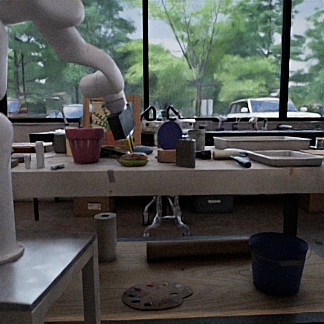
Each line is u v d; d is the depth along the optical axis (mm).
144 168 997
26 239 763
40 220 2874
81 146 1091
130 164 1017
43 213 3092
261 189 980
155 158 1256
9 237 654
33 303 499
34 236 784
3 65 630
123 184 958
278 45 25199
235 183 975
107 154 1310
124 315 1140
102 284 1360
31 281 561
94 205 2956
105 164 1095
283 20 3520
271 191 984
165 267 1514
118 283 1368
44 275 584
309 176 981
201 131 1481
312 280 1375
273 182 980
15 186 942
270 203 3420
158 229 2613
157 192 965
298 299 1230
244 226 2681
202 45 27329
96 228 1560
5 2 632
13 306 496
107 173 954
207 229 2609
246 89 22993
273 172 977
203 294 1277
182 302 1221
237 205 3344
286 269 1214
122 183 957
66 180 951
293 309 1164
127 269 1496
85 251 735
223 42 27075
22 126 3437
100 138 1115
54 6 666
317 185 984
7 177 644
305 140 1501
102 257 1565
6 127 625
